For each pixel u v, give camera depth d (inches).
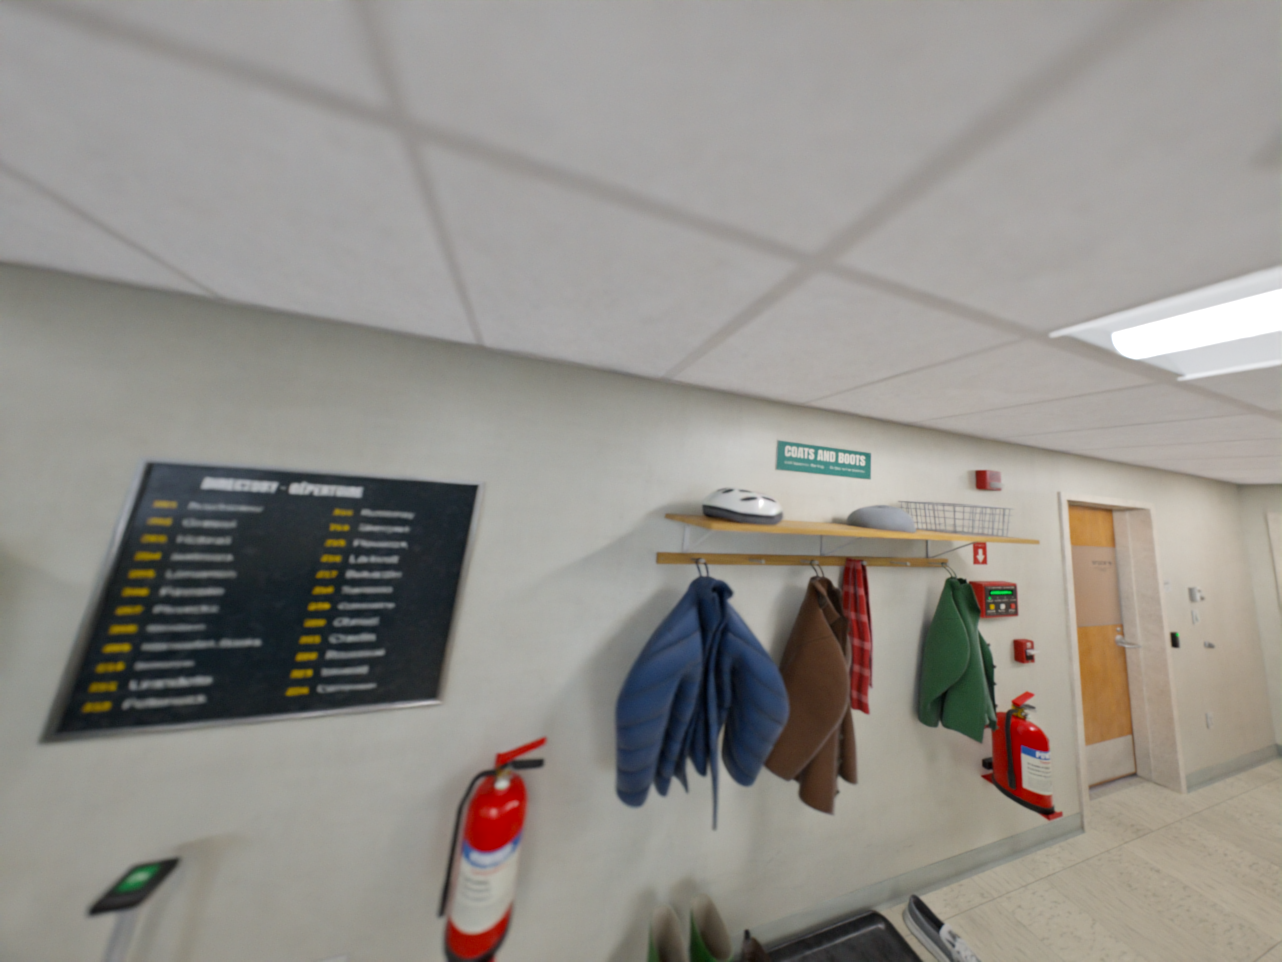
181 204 19.06
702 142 13.61
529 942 32.03
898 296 22.35
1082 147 12.75
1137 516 75.98
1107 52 10.10
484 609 34.02
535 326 30.60
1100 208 15.14
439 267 23.02
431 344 35.30
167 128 14.70
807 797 35.56
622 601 38.23
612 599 37.92
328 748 29.27
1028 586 59.80
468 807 28.34
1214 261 17.60
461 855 27.01
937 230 16.97
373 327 33.26
